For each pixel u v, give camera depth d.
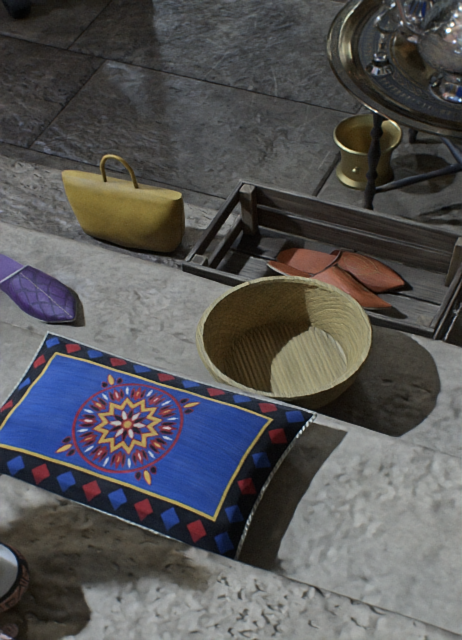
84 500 1.279
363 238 1.954
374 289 1.941
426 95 1.855
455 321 1.915
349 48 1.943
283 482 1.333
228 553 1.230
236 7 2.808
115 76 2.663
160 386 1.340
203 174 2.433
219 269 2.009
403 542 1.274
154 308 1.745
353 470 1.338
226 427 1.293
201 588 1.065
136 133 2.530
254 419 1.306
